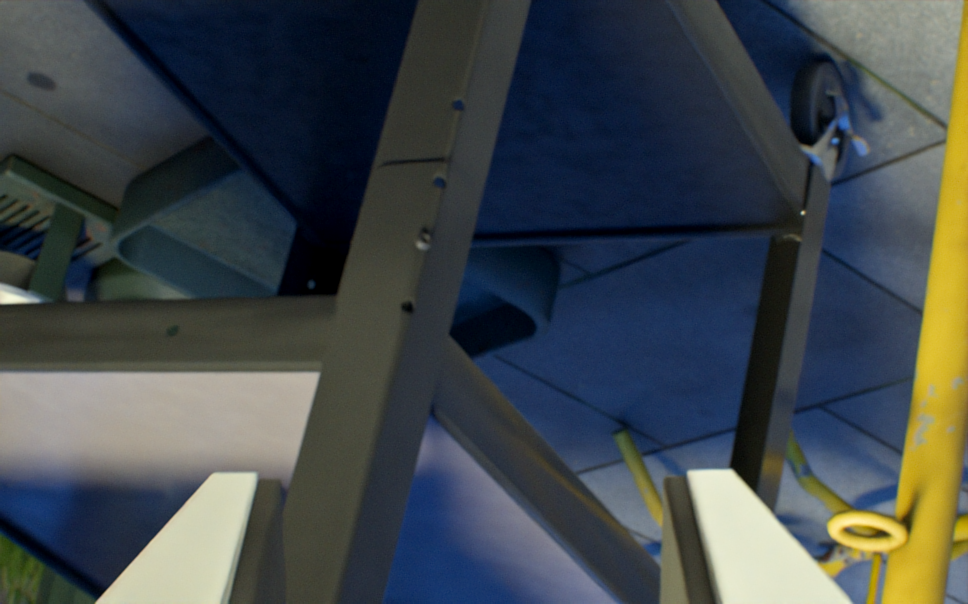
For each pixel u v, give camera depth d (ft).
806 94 7.065
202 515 0.567
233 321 4.855
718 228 7.078
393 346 4.618
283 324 4.788
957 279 3.838
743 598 0.510
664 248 8.685
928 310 3.845
